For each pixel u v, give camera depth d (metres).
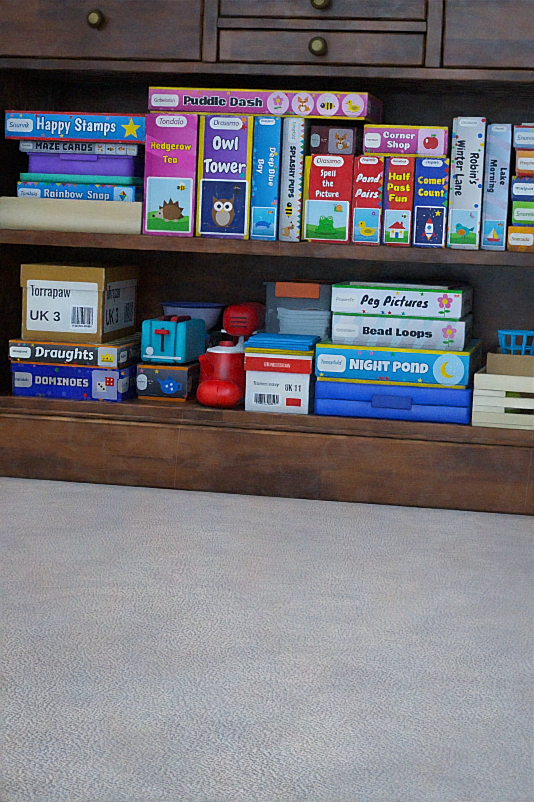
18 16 2.490
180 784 1.227
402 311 2.454
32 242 2.527
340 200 2.449
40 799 1.184
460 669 1.572
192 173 2.479
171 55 2.452
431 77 2.382
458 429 2.429
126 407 2.522
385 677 1.534
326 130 2.482
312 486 2.461
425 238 2.424
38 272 2.546
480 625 1.745
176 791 1.212
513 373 2.474
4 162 2.567
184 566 1.973
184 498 2.434
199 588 1.863
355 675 1.537
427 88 2.561
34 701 1.416
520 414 2.411
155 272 2.818
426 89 2.582
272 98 2.452
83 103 2.811
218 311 2.733
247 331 2.672
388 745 1.337
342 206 2.450
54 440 2.530
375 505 2.440
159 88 2.484
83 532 2.152
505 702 1.470
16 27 2.493
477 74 2.370
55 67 2.487
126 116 2.503
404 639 1.675
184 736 1.339
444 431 2.433
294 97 2.445
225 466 2.483
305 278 2.770
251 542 2.132
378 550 2.114
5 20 2.495
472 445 2.411
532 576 1.996
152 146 2.487
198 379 2.642
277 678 1.517
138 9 2.454
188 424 2.498
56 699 1.425
